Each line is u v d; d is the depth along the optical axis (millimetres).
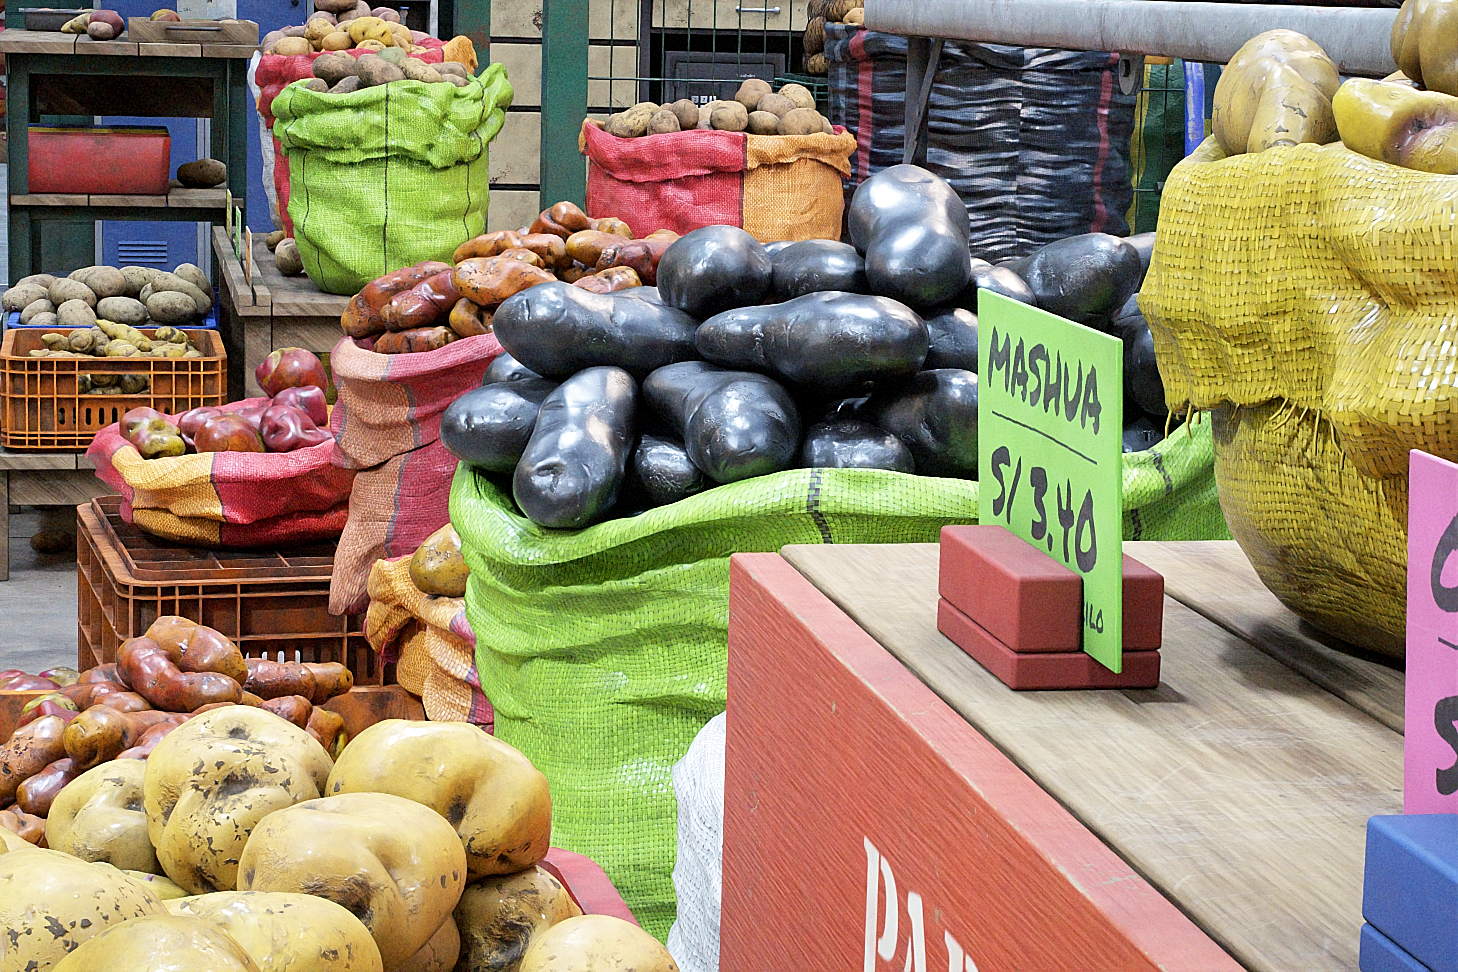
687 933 1478
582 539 1807
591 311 1880
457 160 4890
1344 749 885
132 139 6108
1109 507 916
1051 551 977
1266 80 995
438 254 4899
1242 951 700
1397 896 661
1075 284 1911
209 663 2439
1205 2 2657
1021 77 5084
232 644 2454
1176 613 1072
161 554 3399
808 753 1037
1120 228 5245
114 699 2425
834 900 1000
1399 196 897
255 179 8664
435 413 2991
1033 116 5099
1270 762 867
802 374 1808
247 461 3327
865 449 1781
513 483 1824
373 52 5221
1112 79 5173
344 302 4833
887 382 1819
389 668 3357
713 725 1530
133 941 714
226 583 3276
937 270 1854
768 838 1101
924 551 1176
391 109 4823
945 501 1753
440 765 976
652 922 1849
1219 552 1191
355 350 3031
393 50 4993
